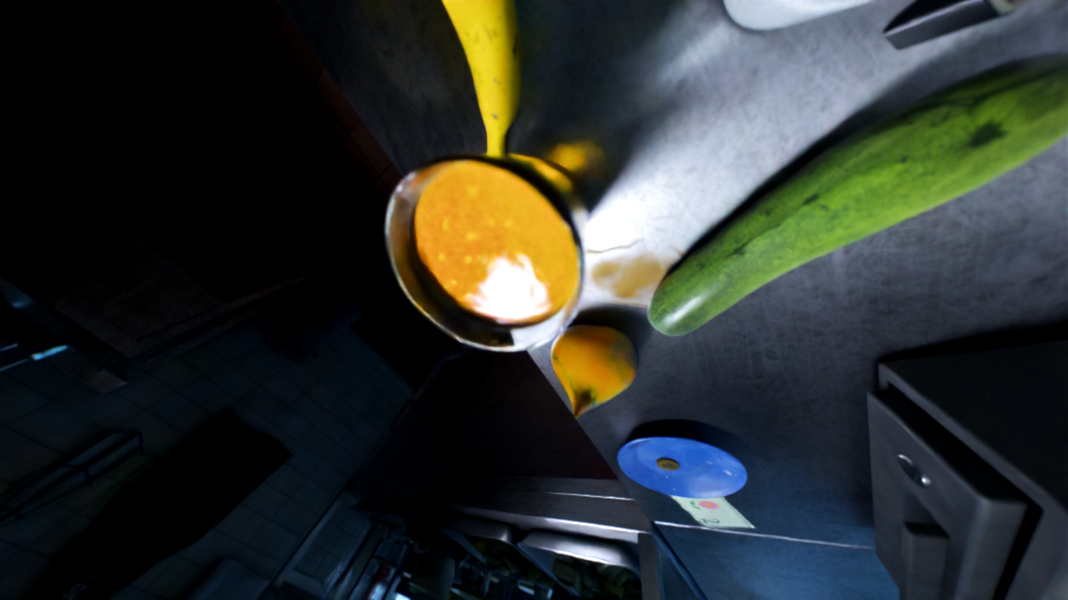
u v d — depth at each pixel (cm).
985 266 13.2
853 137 10.7
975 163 8.6
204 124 127.6
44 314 94.1
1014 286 13.3
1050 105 7.7
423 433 99.9
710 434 25.7
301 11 15.7
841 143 11.0
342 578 144.1
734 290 13.6
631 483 35.2
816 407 20.6
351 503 156.6
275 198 141.4
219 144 131.8
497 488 59.5
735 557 38.4
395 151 18.9
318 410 158.4
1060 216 11.6
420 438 98.2
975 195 12.0
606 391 18.9
